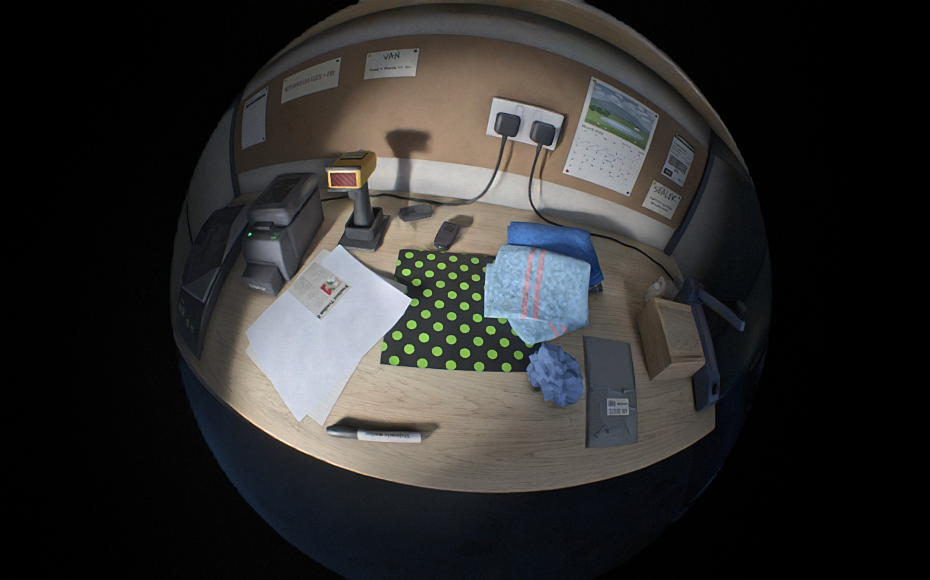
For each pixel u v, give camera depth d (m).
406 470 0.310
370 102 0.471
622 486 1.010
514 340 0.458
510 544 0.817
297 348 0.382
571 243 0.537
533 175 0.608
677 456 1.082
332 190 0.407
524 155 0.571
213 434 0.640
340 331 0.418
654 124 0.425
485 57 0.392
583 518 0.903
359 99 0.461
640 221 0.678
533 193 0.665
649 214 0.635
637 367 0.457
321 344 0.397
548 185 0.642
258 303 0.413
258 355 0.352
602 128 0.482
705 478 0.792
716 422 1.196
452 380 0.404
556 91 0.437
